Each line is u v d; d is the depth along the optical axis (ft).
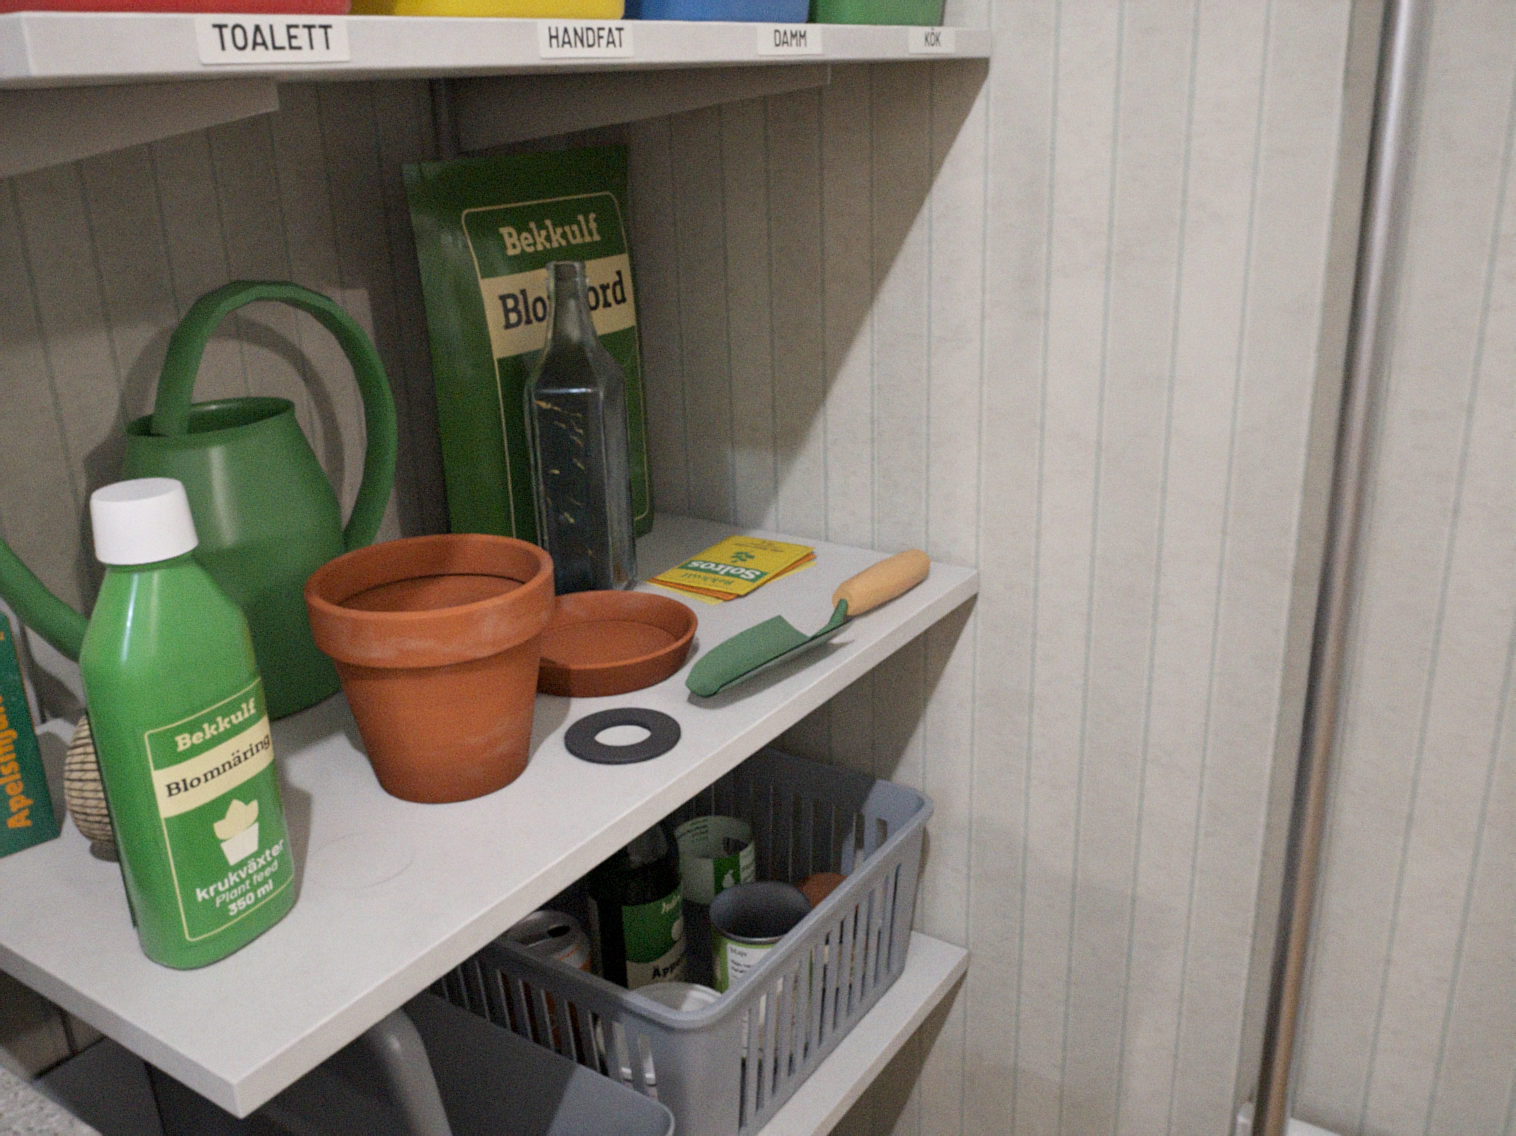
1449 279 2.543
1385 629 2.803
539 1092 2.806
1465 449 2.615
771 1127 3.041
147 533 1.703
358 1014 1.808
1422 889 2.921
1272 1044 2.864
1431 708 2.798
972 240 3.063
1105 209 2.872
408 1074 2.294
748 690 2.667
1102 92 2.802
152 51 1.351
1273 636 2.943
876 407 3.336
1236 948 3.219
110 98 1.841
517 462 3.132
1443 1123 3.053
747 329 3.483
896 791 3.480
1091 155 2.854
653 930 3.245
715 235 3.452
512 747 2.305
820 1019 3.366
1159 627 3.087
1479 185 2.469
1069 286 2.967
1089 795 3.323
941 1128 3.936
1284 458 2.816
